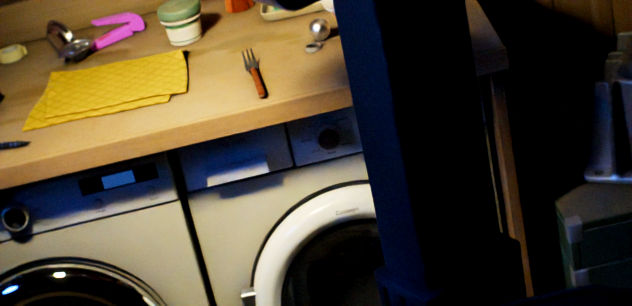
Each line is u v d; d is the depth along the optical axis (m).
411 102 1.396
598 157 2.411
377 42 1.355
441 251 1.486
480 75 2.153
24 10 2.696
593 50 2.890
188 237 2.318
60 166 2.150
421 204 1.446
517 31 2.852
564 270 2.419
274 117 2.149
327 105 2.149
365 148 1.475
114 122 2.216
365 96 1.425
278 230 2.327
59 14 2.707
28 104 2.387
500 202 2.443
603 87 2.334
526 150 2.581
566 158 2.499
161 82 2.313
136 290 2.323
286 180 2.309
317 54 2.298
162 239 2.314
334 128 2.247
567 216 2.303
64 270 2.287
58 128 2.247
